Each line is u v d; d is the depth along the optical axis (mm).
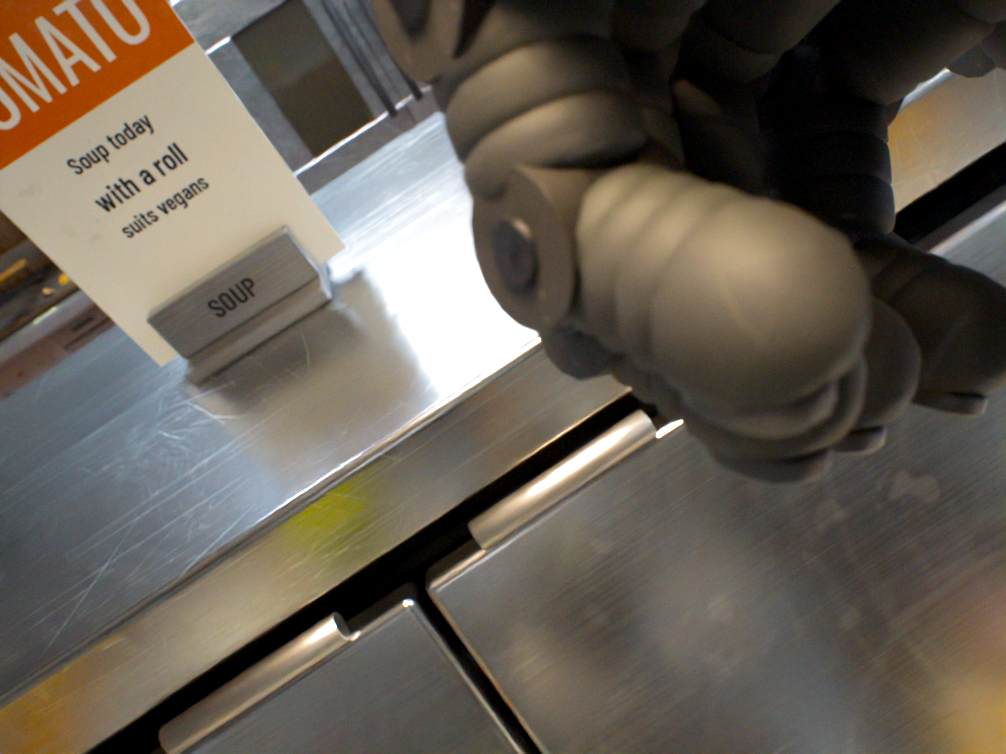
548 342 70
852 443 65
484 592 242
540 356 224
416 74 54
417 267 302
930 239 250
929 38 76
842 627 253
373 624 242
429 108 2056
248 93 1897
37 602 253
